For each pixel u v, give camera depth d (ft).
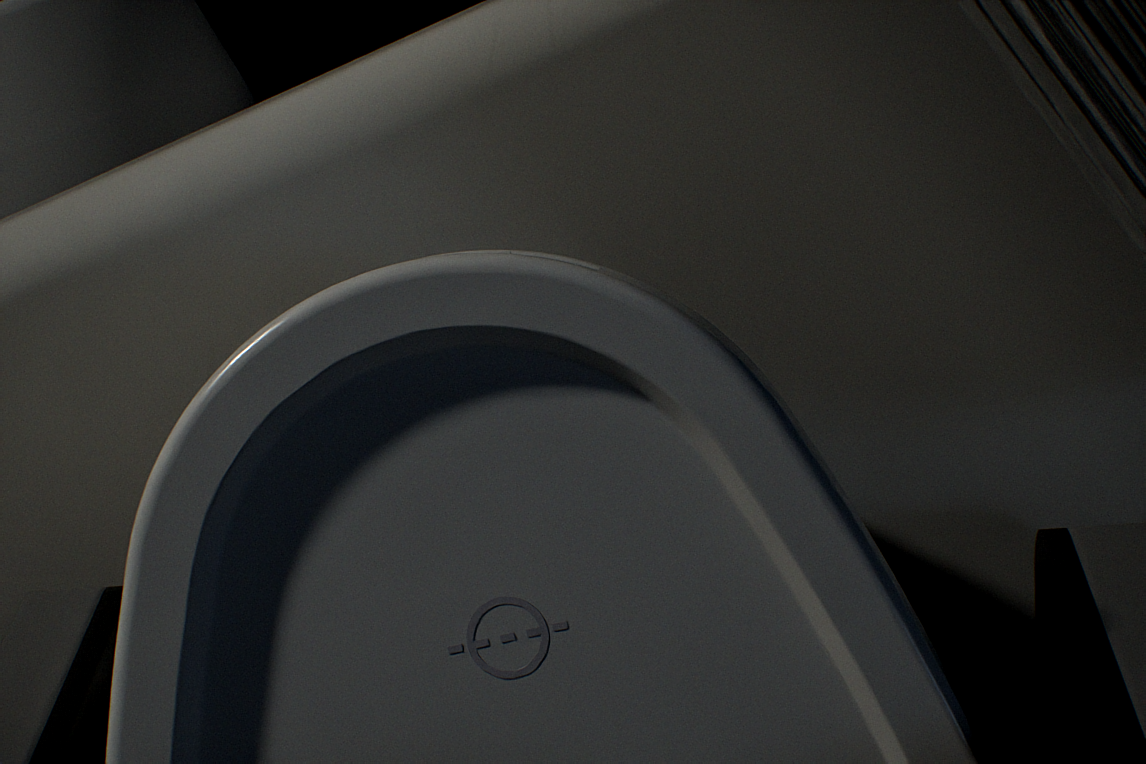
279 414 0.498
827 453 0.595
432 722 0.504
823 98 0.589
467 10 0.611
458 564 0.501
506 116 0.594
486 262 0.492
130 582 0.501
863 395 0.594
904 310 0.592
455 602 0.502
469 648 0.502
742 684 0.499
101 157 0.776
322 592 0.503
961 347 0.591
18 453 0.607
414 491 0.501
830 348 0.593
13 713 0.514
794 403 0.595
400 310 0.494
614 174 0.594
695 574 0.498
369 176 0.597
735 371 0.491
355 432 0.501
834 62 0.589
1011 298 0.590
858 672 0.493
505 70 0.594
